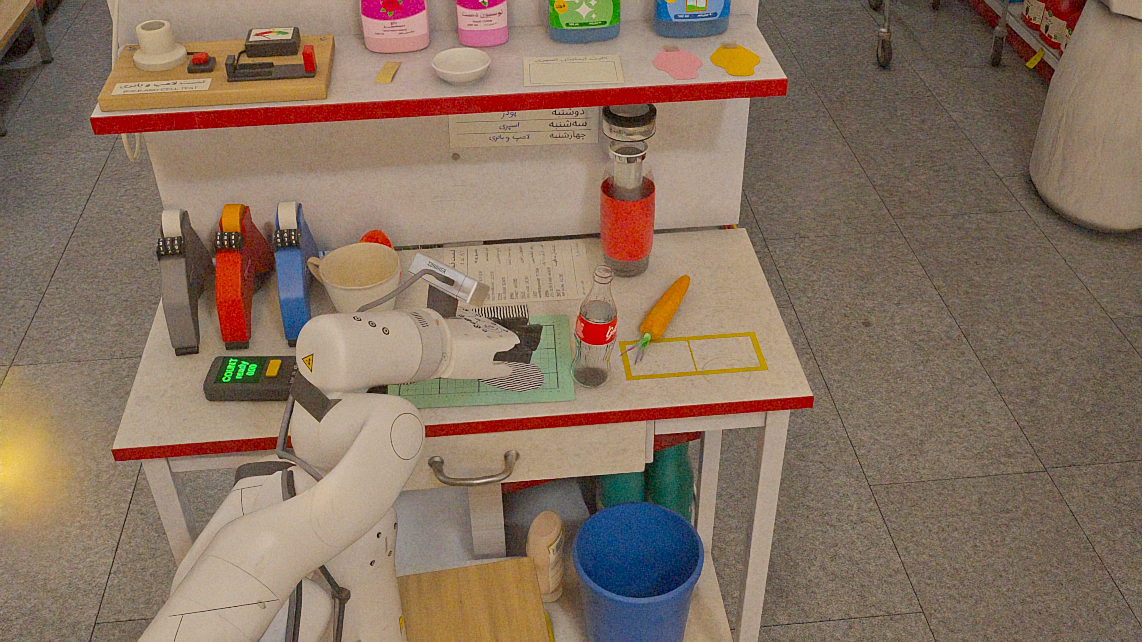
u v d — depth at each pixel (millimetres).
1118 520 2426
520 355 1206
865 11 4666
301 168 1585
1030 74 4175
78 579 2336
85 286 3172
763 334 1506
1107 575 2308
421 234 1670
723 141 1625
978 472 2547
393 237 1669
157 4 1425
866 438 2640
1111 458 2576
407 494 2323
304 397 1063
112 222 3439
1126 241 3283
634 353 1478
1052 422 2674
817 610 2248
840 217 3407
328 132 1555
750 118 3925
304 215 1631
